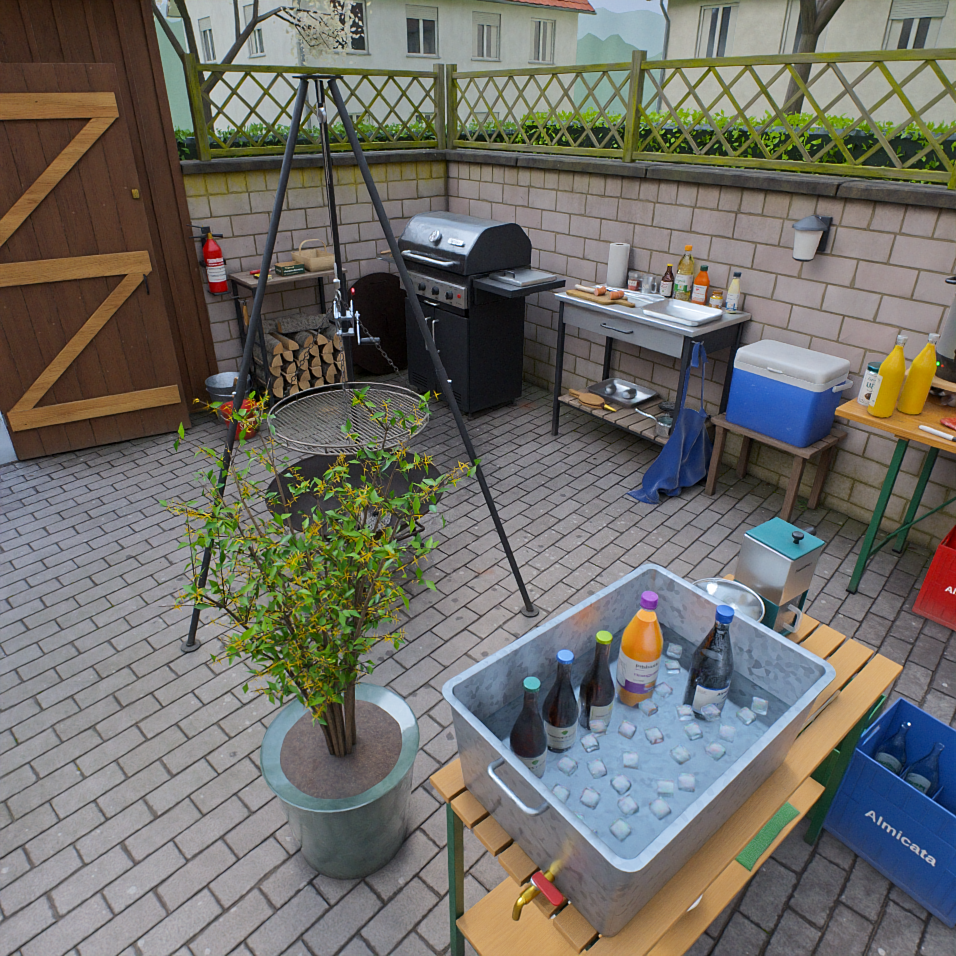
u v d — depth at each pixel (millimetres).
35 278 3404
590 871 944
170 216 3821
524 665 1245
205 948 1577
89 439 3885
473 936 1424
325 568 1606
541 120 10894
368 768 1631
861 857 1771
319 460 2928
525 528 3187
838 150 7576
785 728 1118
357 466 2973
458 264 3789
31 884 1703
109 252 3528
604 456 3844
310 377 4505
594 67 3747
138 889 1697
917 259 2720
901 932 1605
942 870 1584
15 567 2902
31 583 2804
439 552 3015
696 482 3466
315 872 1743
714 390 3673
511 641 2513
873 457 3107
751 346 3125
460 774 1255
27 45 3132
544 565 2930
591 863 932
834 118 7574
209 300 4136
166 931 1610
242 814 1887
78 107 3185
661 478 3384
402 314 4993
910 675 2354
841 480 3263
